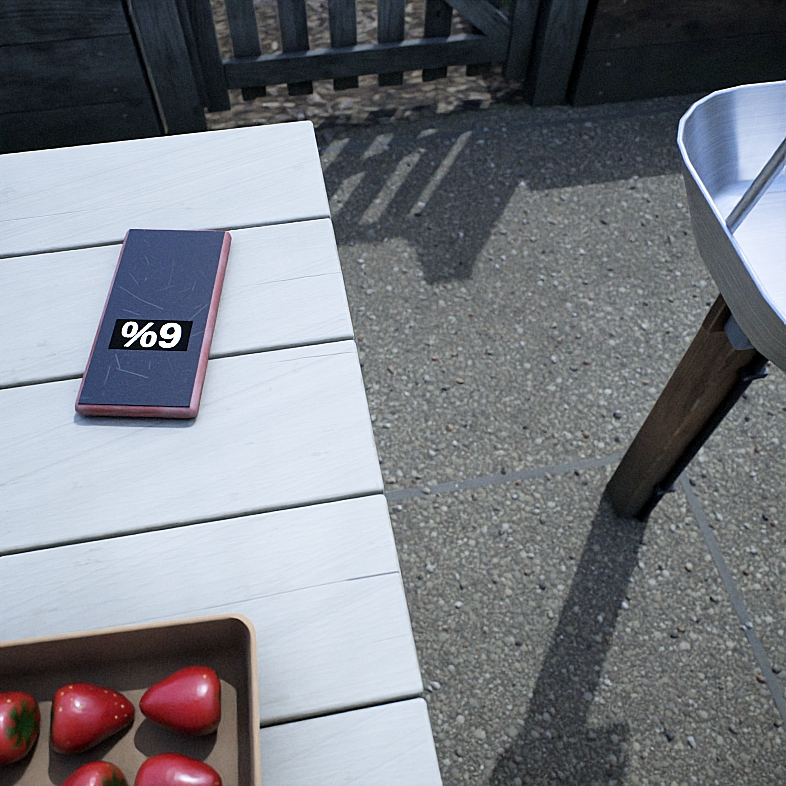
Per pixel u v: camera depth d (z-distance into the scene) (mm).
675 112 2185
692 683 1327
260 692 372
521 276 1839
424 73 2129
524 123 2154
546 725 1288
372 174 2033
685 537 1475
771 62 2186
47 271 520
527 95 2211
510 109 2187
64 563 407
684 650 1358
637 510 1474
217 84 2005
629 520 1494
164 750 354
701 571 1438
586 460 1565
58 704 339
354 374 475
